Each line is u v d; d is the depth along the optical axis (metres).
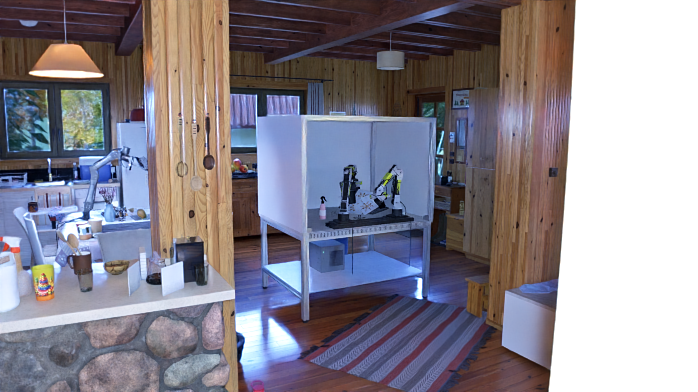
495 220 3.809
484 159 5.494
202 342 2.024
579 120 0.361
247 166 7.025
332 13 4.637
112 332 1.818
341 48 6.434
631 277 0.332
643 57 0.315
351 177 4.210
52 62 3.253
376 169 5.207
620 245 0.338
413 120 4.193
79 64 3.329
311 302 4.414
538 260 3.629
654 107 0.311
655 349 0.319
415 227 4.364
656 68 0.308
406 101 7.663
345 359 3.315
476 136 5.581
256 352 3.416
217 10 2.332
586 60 0.352
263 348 3.480
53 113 5.806
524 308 3.279
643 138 0.319
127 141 5.667
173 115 2.300
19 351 1.694
